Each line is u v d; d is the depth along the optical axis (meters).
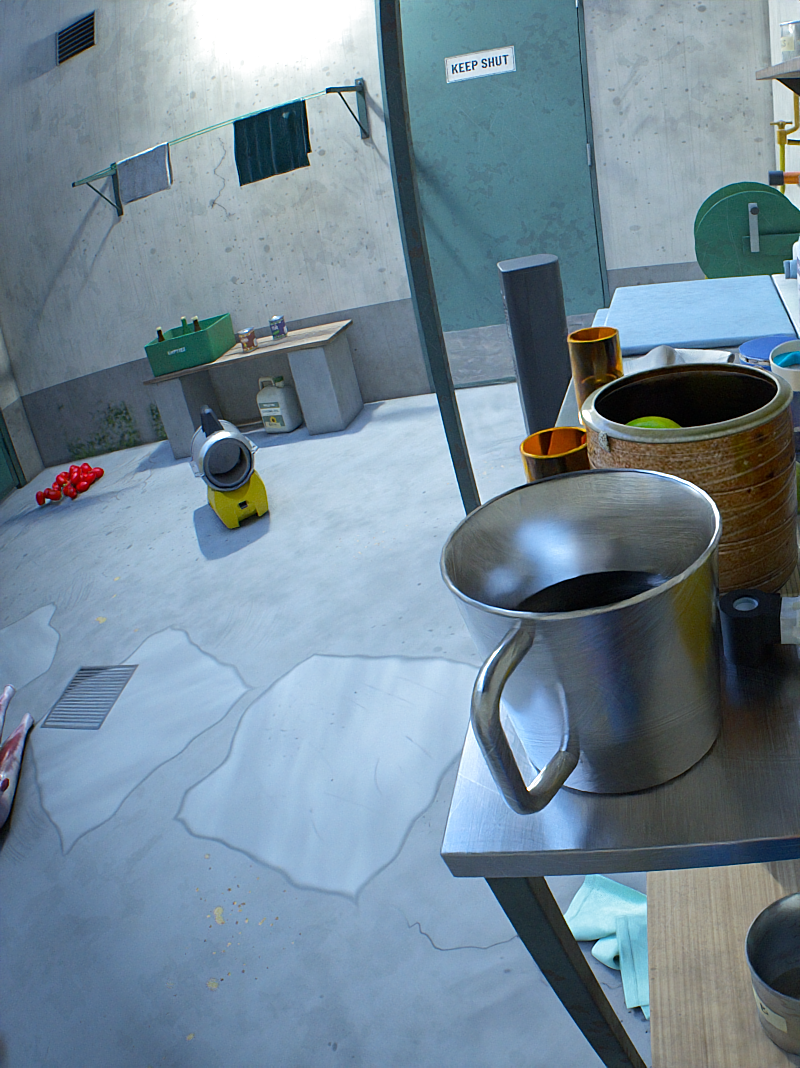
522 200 3.174
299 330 3.274
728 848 0.497
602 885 1.364
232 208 2.924
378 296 3.307
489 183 3.108
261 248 3.065
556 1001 1.163
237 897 1.277
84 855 1.288
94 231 2.780
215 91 2.580
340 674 1.889
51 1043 0.843
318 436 3.279
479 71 2.816
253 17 2.423
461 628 2.051
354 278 3.239
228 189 2.868
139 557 2.445
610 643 0.444
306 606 2.152
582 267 3.383
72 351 3.090
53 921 1.106
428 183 3.060
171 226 2.890
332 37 2.584
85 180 2.416
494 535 0.540
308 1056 1.005
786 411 0.639
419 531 2.497
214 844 1.386
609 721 0.481
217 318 3.155
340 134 2.852
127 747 1.609
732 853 0.501
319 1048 1.023
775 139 3.135
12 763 1.426
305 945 1.206
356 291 3.274
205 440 2.428
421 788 1.571
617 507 0.577
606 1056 0.724
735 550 0.648
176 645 1.987
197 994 1.061
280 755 1.633
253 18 2.426
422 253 1.739
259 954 1.170
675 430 0.590
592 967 1.226
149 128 2.580
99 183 2.650
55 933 1.081
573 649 0.441
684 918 1.086
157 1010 1.005
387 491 2.758
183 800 1.481
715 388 0.729
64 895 1.176
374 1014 1.102
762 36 2.893
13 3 1.815
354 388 3.428
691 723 0.523
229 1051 0.974
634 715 0.484
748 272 2.202
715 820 0.508
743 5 2.804
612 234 3.318
